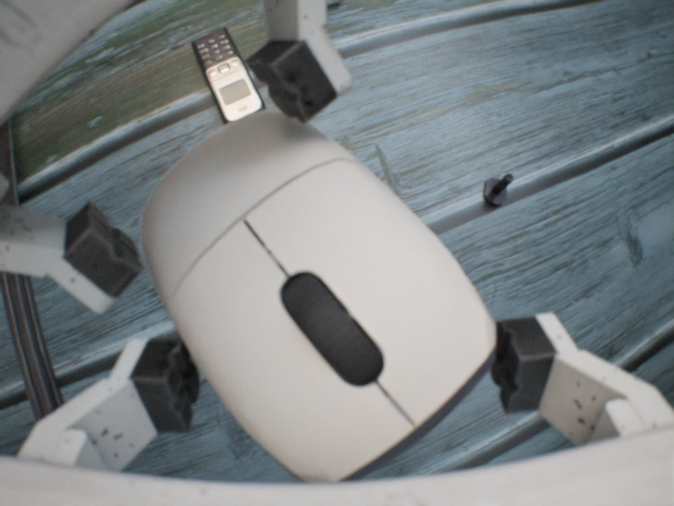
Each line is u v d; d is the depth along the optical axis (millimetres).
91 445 70
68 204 451
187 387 100
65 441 67
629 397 67
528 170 457
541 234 443
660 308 426
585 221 446
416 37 491
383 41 489
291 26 85
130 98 477
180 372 97
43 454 63
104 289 86
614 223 446
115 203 450
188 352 101
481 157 460
